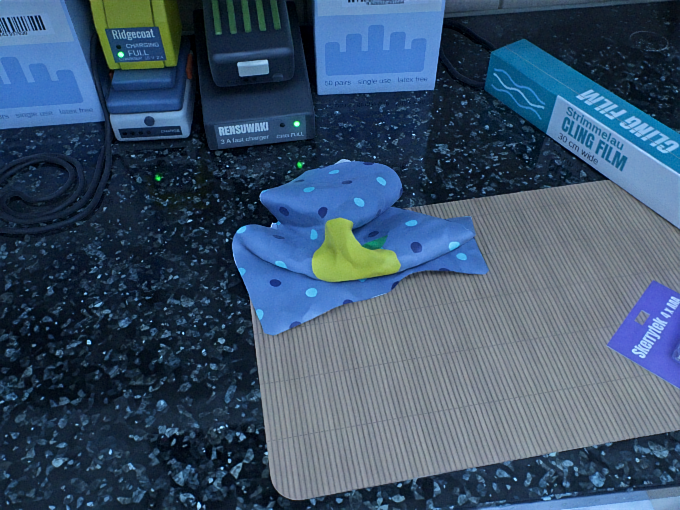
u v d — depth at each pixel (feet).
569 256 1.825
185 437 1.487
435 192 2.012
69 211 1.951
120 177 2.069
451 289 1.752
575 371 1.583
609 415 1.507
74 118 2.238
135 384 1.579
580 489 1.403
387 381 1.569
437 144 2.163
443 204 1.966
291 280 1.767
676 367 1.584
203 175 2.072
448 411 1.516
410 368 1.592
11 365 1.618
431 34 2.191
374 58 2.248
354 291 1.729
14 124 2.228
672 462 1.441
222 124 2.057
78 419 1.520
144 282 1.787
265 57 1.914
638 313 1.690
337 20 2.131
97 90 2.098
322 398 1.541
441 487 1.407
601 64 2.460
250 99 2.088
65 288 1.776
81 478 1.428
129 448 1.472
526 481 1.414
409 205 1.975
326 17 2.120
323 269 1.718
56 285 1.783
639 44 2.546
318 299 1.697
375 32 2.172
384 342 1.642
